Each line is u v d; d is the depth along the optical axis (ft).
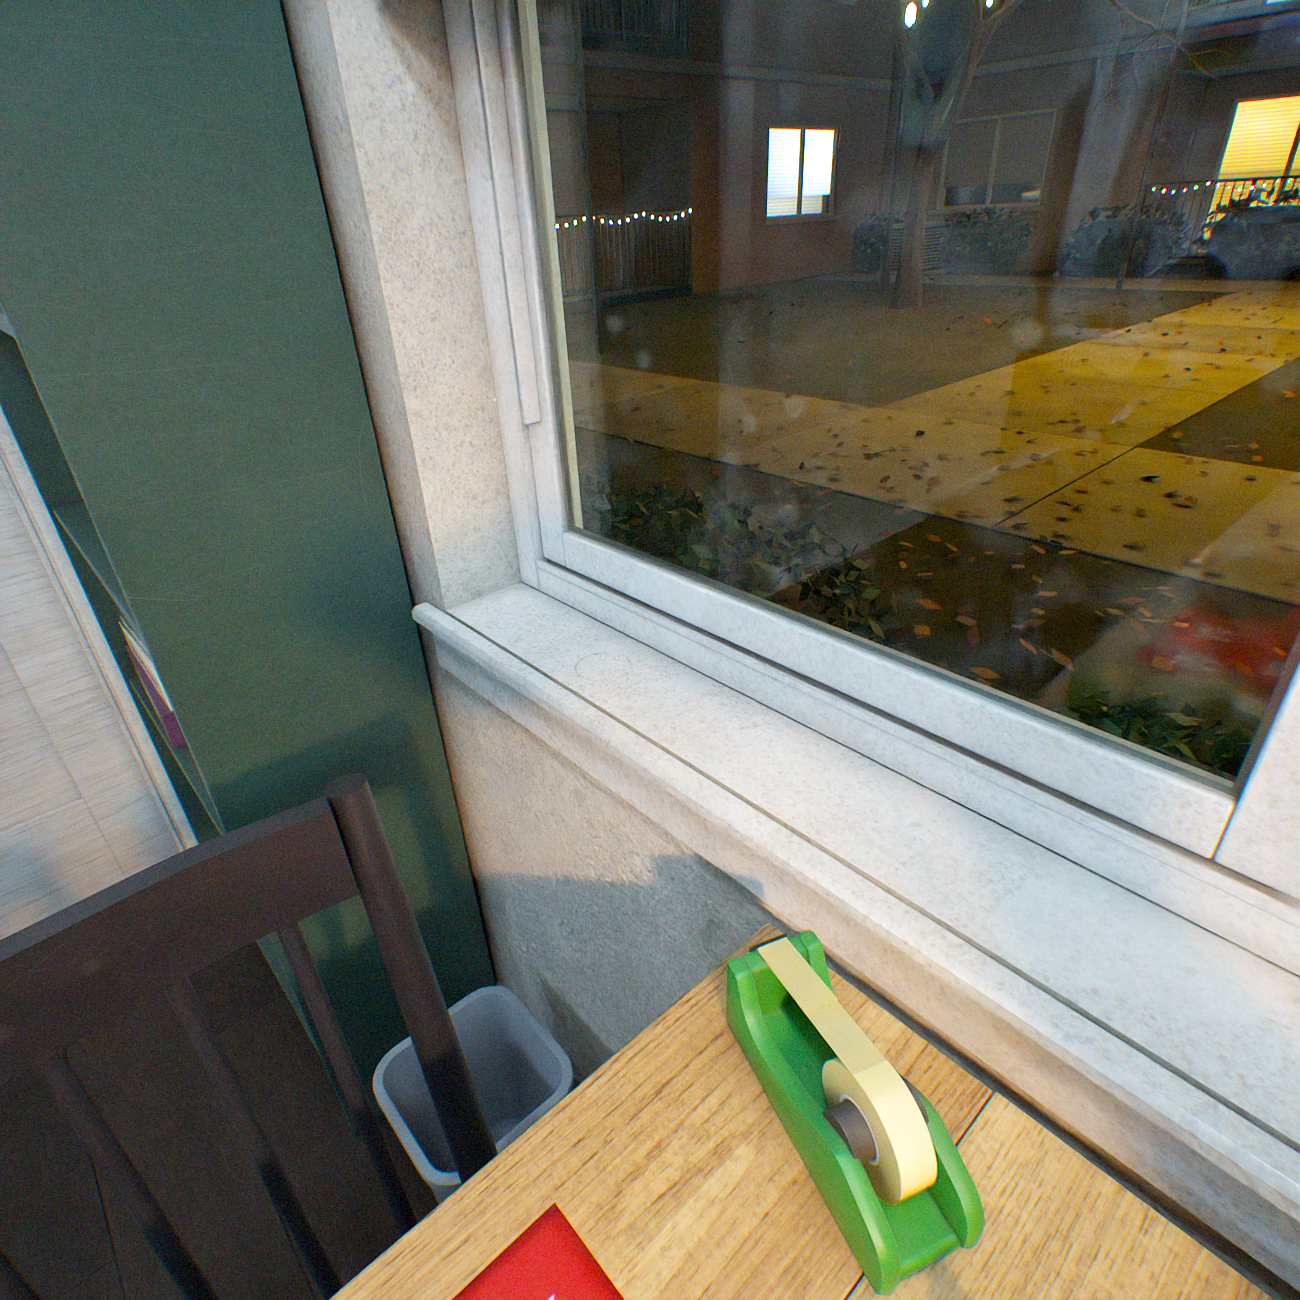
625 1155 1.314
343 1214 3.443
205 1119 3.841
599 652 2.487
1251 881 1.418
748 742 2.034
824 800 1.824
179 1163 3.665
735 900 2.050
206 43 1.957
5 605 4.233
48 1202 3.545
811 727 2.063
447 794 3.360
